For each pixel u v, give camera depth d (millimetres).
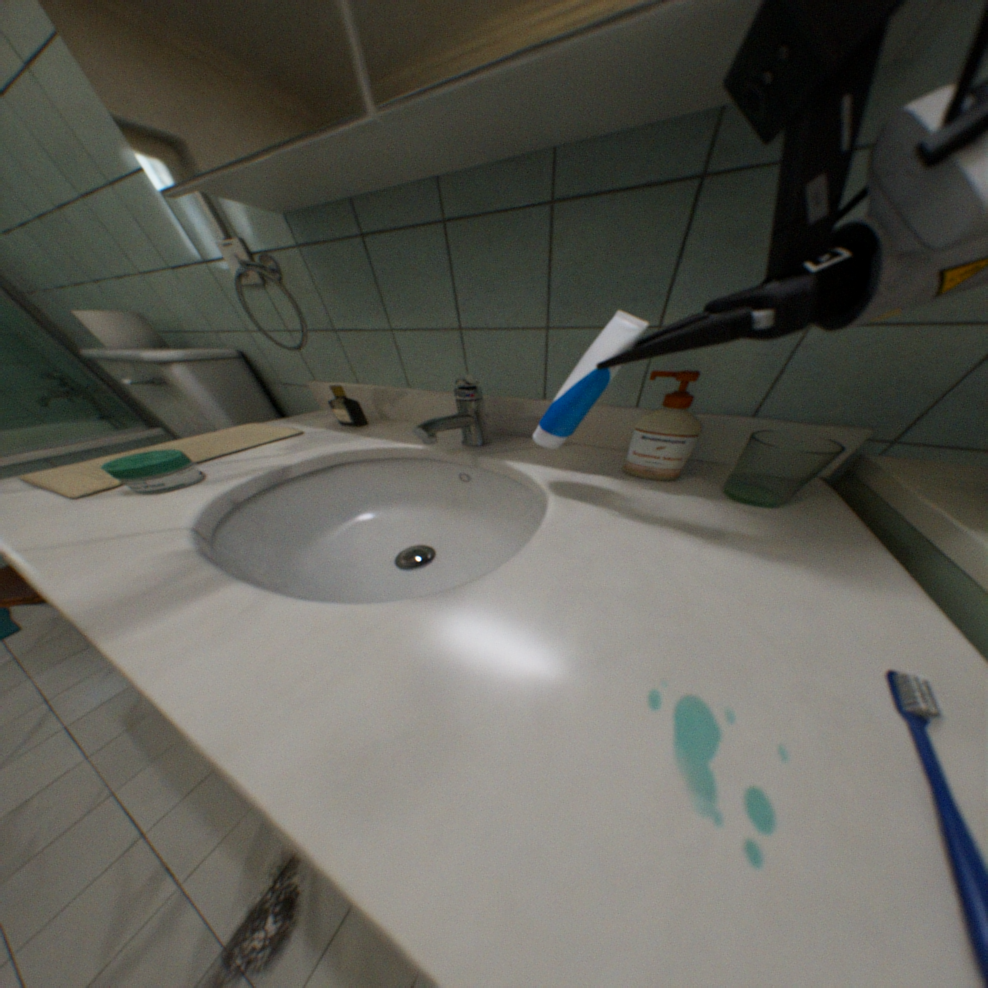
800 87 130
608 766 132
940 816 115
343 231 433
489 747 138
